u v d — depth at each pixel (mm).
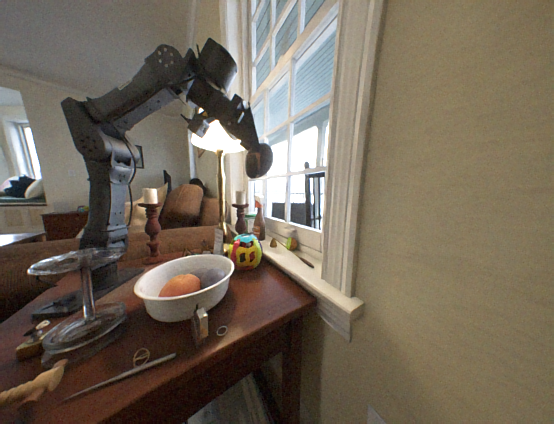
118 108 365
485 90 207
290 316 361
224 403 526
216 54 343
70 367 260
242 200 616
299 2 620
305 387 527
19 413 217
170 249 740
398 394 305
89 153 361
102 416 207
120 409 213
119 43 1969
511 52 195
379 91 298
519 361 202
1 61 2467
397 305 292
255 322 331
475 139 213
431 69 244
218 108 362
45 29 1916
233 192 1068
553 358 187
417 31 256
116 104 362
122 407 214
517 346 202
